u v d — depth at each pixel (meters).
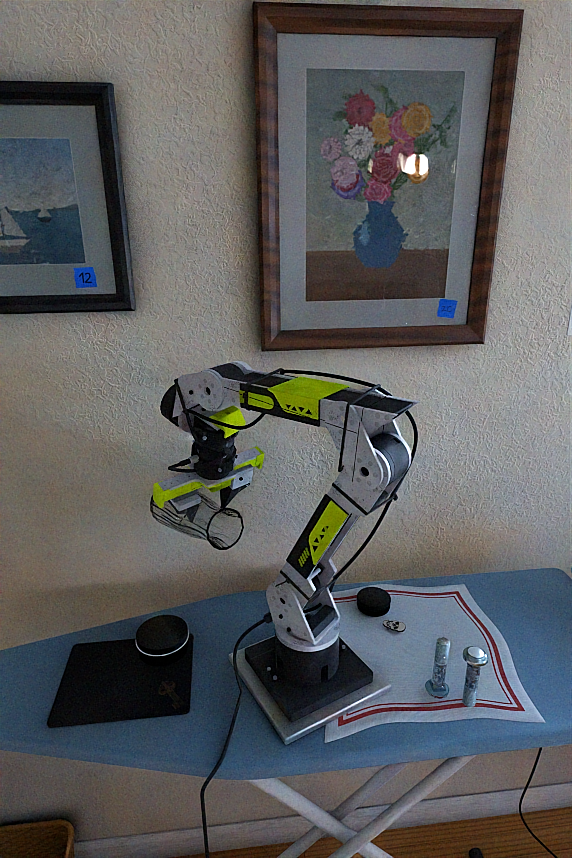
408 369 1.055
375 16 0.825
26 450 1.025
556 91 0.916
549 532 1.226
